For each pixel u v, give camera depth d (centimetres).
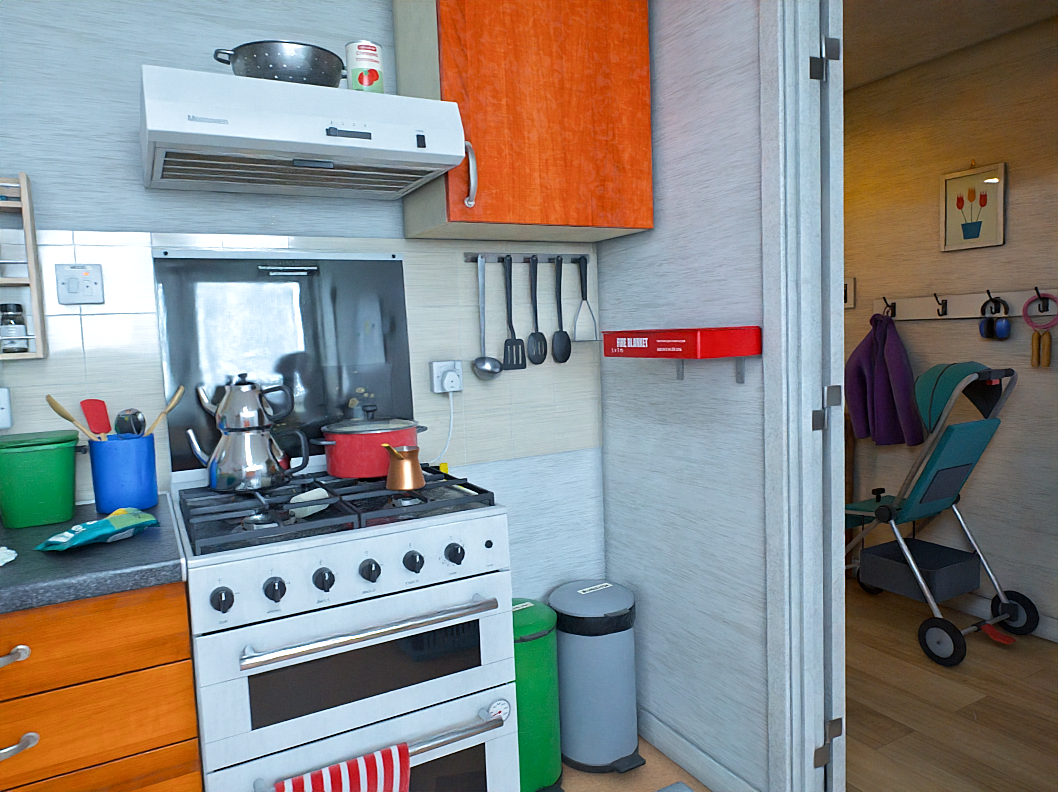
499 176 173.8
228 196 174.8
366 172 159.6
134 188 165.2
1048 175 264.9
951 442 262.3
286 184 170.3
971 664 259.3
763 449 171.0
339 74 161.0
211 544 123.9
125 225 164.8
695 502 193.6
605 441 228.9
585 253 223.4
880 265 326.7
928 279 307.6
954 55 291.1
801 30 156.7
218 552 123.9
